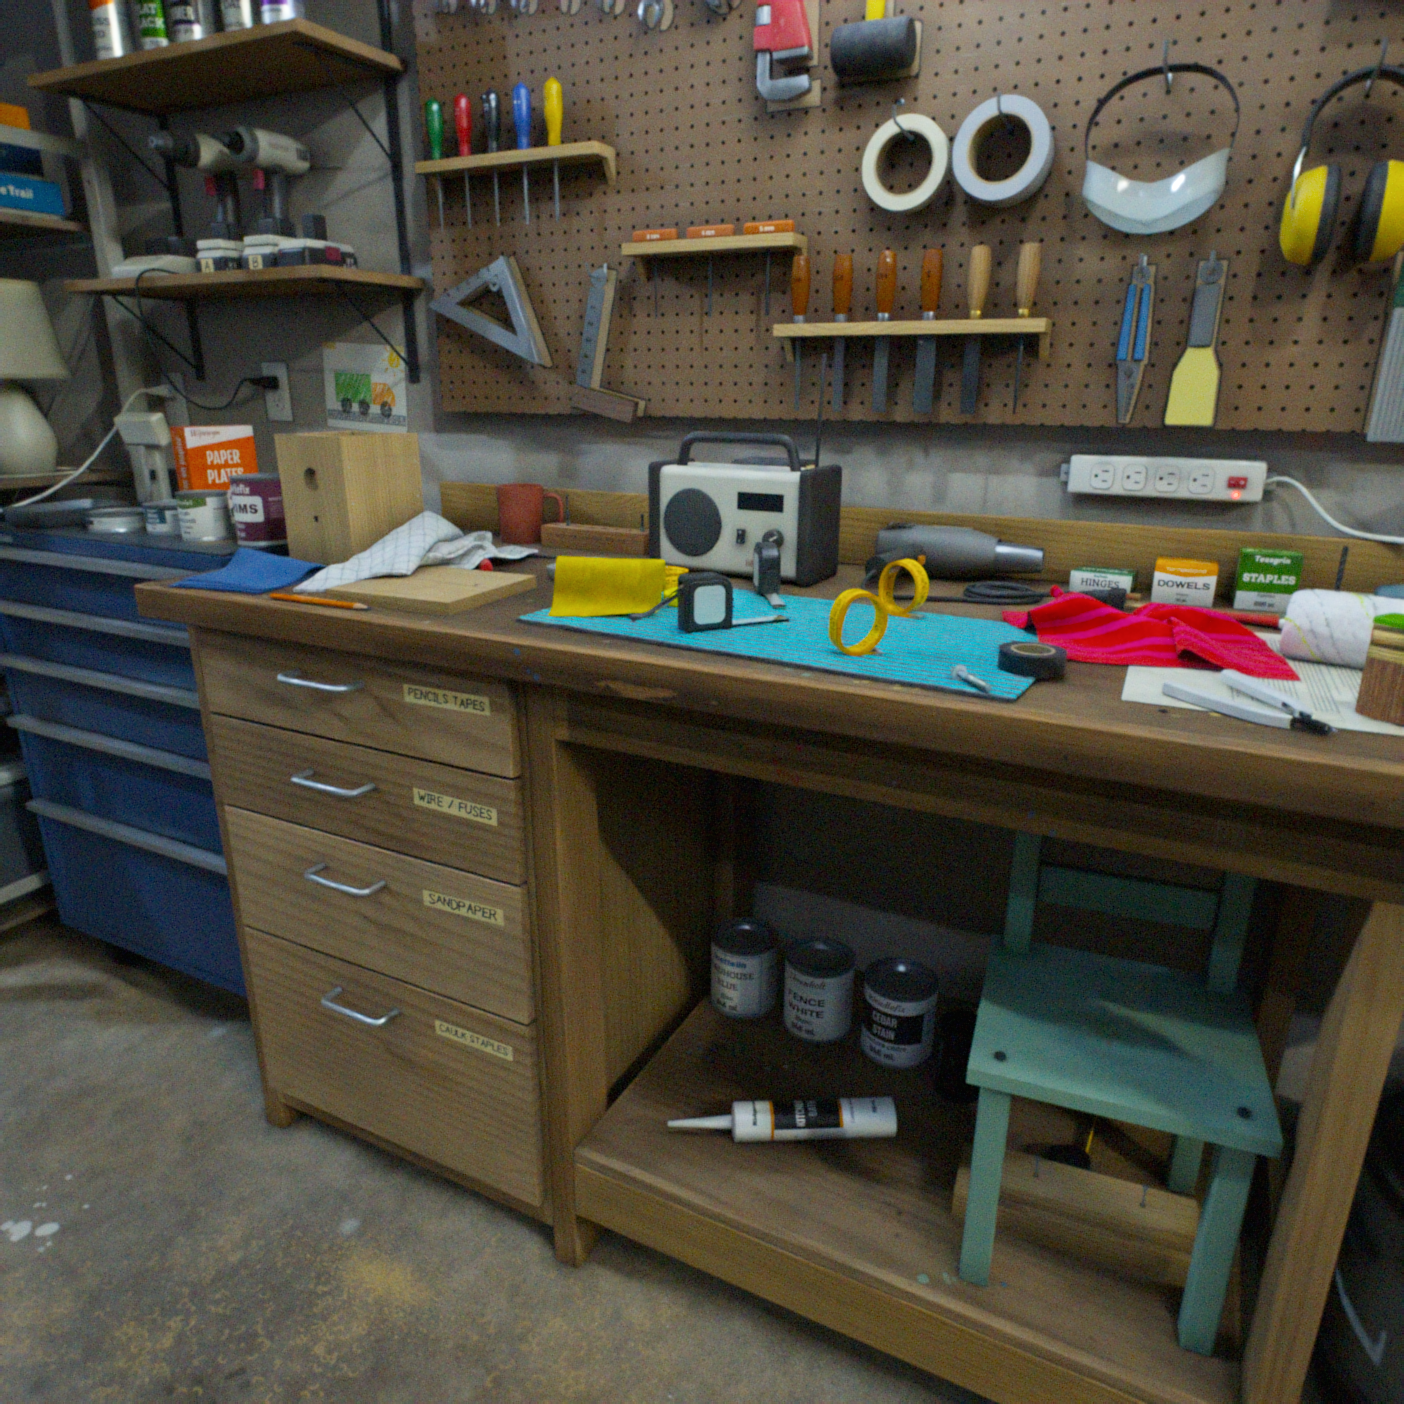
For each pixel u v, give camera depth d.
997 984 1.162
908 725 0.866
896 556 1.310
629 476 1.682
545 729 1.124
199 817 1.674
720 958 1.563
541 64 1.501
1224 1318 1.076
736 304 1.465
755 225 1.379
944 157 1.251
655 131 1.449
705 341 1.504
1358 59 1.070
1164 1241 1.120
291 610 1.192
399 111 1.691
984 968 1.631
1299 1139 0.915
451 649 1.090
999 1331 1.066
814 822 1.704
